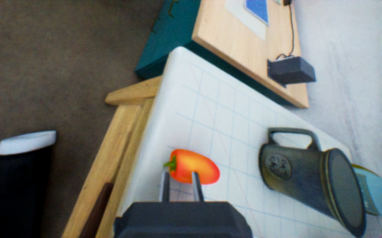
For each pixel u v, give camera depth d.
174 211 0.142
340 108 0.652
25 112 0.838
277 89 0.651
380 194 0.280
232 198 0.280
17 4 0.973
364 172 0.306
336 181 0.243
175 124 0.272
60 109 0.913
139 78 1.202
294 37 0.883
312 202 0.255
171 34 0.807
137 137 0.390
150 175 0.228
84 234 0.584
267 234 0.291
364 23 0.720
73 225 0.607
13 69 0.869
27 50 0.925
